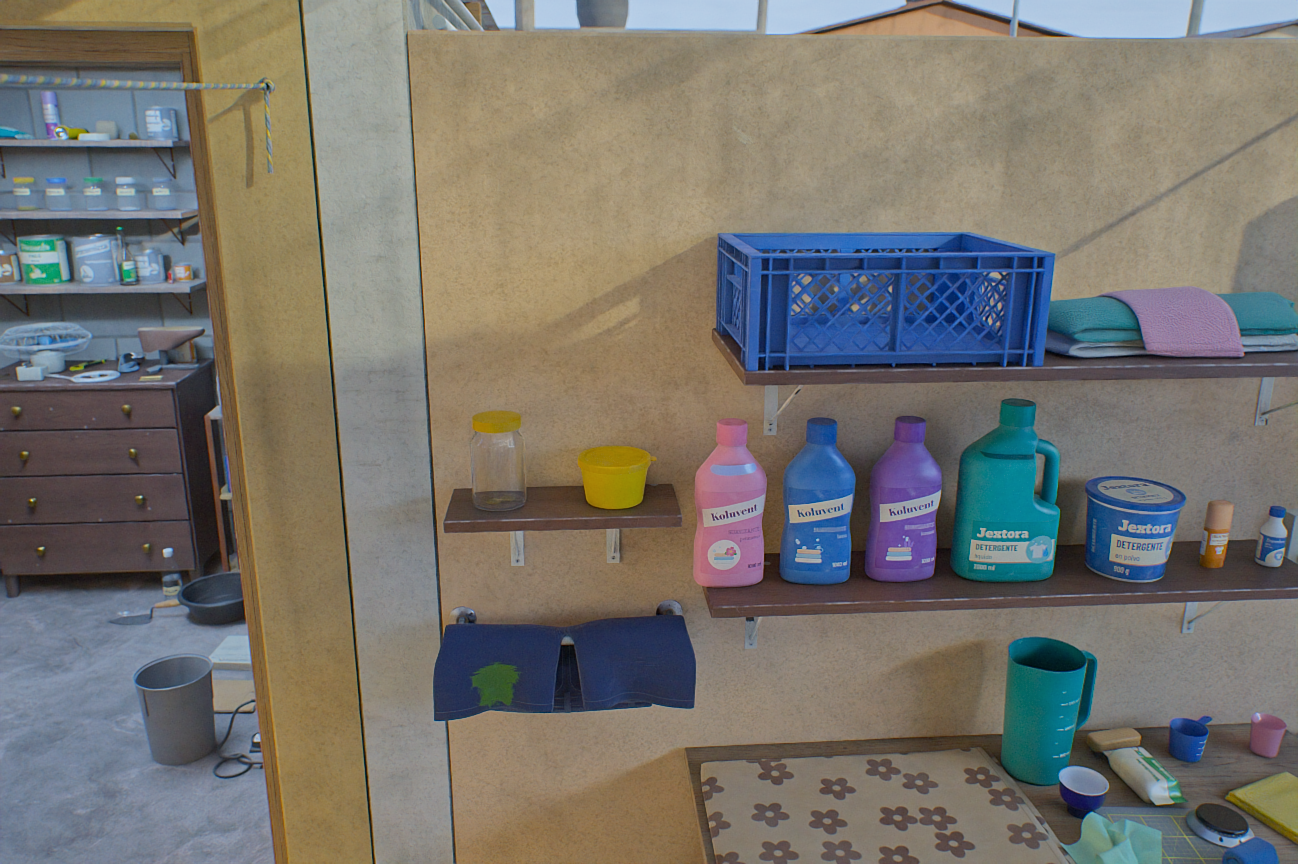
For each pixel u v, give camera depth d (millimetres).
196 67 1532
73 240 4070
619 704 1736
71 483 4060
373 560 1697
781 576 1642
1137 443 1749
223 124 1492
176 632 3908
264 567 1685
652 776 1855
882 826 1615
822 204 1594
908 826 1615
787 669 1816
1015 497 1594
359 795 1817
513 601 1738
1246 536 1816
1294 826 1616
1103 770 1776
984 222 1622
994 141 1588
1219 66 1584
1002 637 1833
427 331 1599
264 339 1582
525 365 1626
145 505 4109
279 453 1634
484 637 1646
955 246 1602
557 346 1622
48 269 4065
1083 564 1707
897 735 1873
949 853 1555
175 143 3962
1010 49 1552
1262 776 1761
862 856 1548
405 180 1534
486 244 1569
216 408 4216
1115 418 1733
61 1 1430
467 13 2048
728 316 1543
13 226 4182
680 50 1514
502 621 1746
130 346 4361
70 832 2795
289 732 1772
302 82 1484
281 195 1525
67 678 3578
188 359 4272
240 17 1454
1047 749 1707
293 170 1517
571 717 1808
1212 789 1726
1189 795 1710
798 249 1610
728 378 1659
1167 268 1667
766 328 1329
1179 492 1650
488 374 1626
